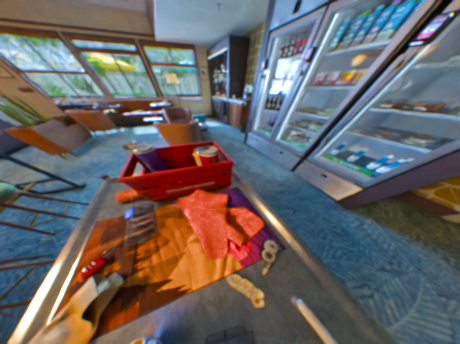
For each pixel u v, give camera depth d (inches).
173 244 9.63
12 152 90.51
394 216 47.52
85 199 54.12
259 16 75.79
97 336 6.07
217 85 146.88
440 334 24.79
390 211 49.43
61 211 48.88
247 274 8.13
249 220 11.27
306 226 43.97
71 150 80.22
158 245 9.56
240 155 89.57
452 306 27.98
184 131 67.06
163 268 8.35
